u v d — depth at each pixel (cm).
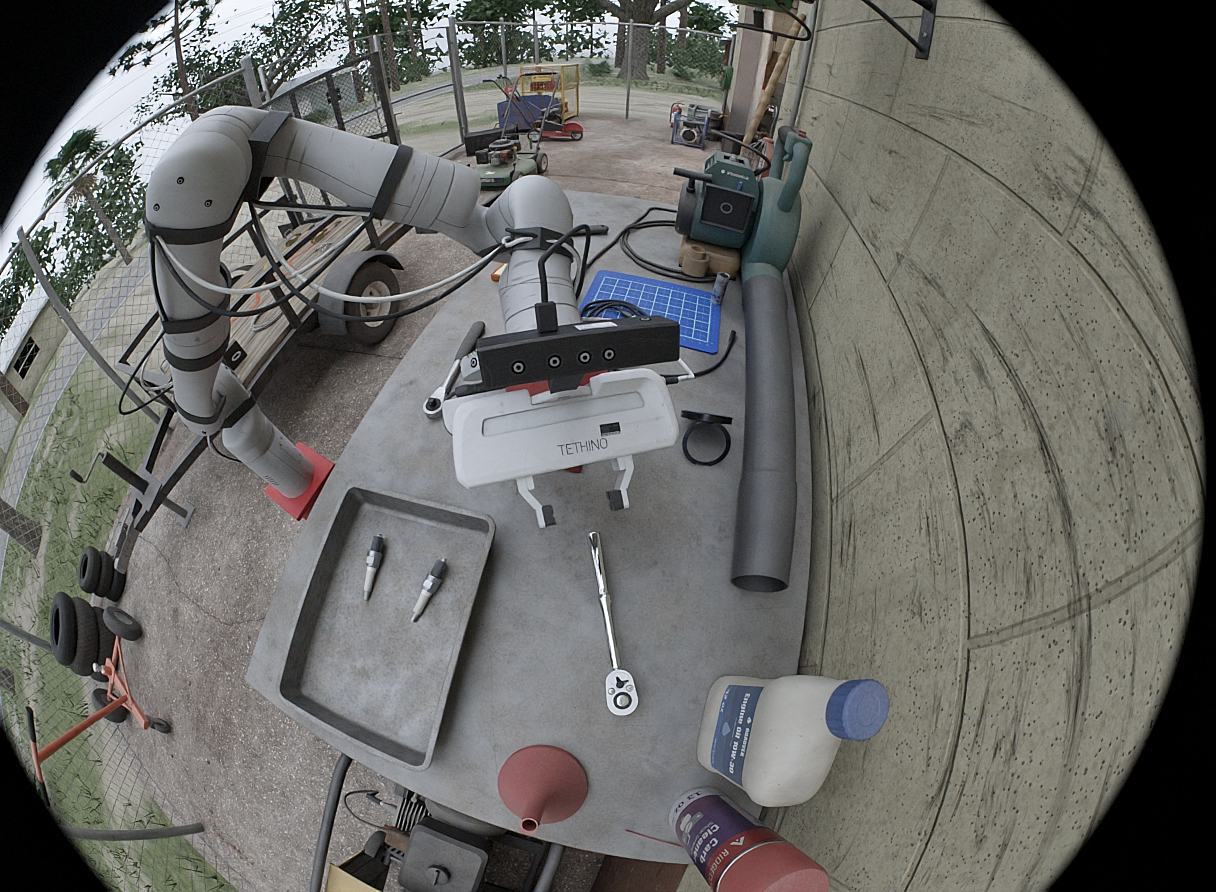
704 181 52.9
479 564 38.4
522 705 35.2
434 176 24.0
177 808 55.1
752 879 12.6
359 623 38.3
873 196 33.5
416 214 26.1
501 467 31.7
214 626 103.5
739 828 19.2
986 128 8.4
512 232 29.1
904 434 28.7
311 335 178.9
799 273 66.3
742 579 39.4
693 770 31.5
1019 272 11.8
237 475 136.5
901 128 22.0
